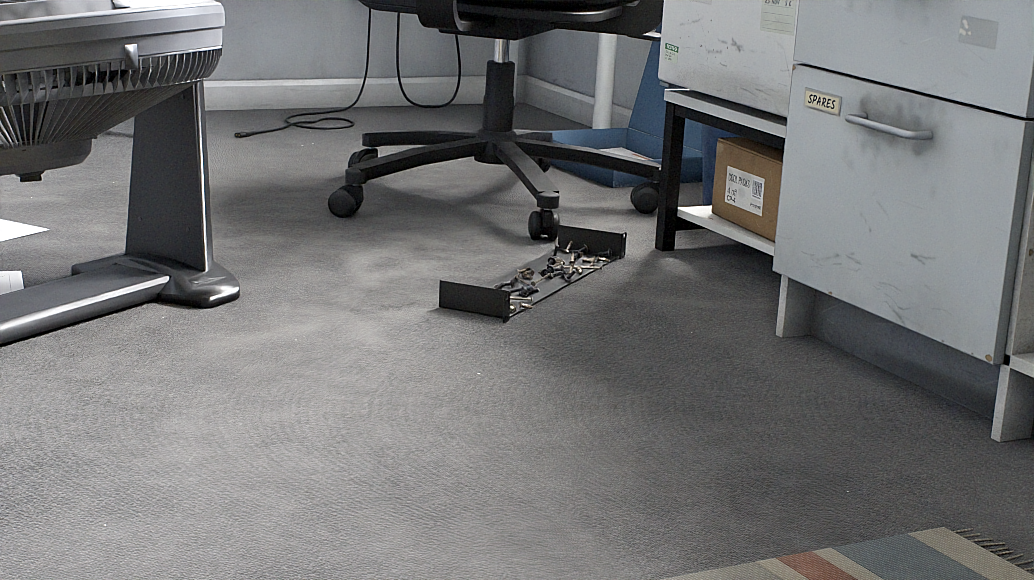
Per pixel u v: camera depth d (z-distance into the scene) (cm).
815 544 180.0
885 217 227.0
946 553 178.8
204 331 239.1
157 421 204.0
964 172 213.3
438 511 182.7
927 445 211.2
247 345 234.2
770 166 276.4
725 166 289.7
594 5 303.6
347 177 307.0
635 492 191.0
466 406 215.3
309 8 412.0
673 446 205.7
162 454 194.0
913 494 195.3
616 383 227.4
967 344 214.9
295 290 261.7
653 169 324.0
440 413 212.3
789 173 244.6
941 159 216.8
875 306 230.0
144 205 259.6
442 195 331.5
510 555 173.0
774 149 284.1
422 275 274.2
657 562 173.4
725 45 273.5
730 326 256.2
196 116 251.6
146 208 259.5
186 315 246.0
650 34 316.8
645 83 382.3
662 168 296.3
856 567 174.1
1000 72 206.7
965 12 211.3
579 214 322.4
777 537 181.2
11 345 228.5
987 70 208.6
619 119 402.1
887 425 217.5
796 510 188.7
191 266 257.0
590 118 413.8
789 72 259.3
